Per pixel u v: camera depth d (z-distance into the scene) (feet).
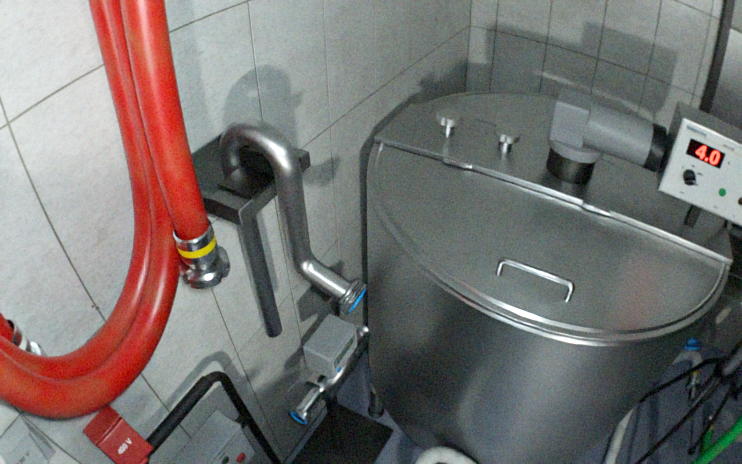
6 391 1.083
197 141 2.523
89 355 1.774
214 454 2.938
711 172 2.761
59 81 1.566
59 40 1.476
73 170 1.808
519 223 3.427
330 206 4.300
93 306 2.150
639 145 3.169
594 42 5.394
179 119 1.618
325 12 3.149
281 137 2.098
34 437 1.707
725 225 3.232
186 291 2.854
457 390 3.588
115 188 2.086
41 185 1.660
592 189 3.665
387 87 4.528
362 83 4.039
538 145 4.205
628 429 5.311
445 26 5.414
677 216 3.378
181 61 2.183
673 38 4.620
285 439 5.168
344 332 3.757
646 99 5.425
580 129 3.400
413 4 4.392
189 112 2.382
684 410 5.337
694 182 2.817
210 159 2.648
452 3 5.374
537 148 4.162
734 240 5.401
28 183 1.590
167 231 2.033
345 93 3.838
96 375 1.659
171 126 1.593
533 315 2.738
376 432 5.655
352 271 5.305
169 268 2.074
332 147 3.966
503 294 2.901
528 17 5.717
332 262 4.740
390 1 3.944
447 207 3.585
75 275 1.988
